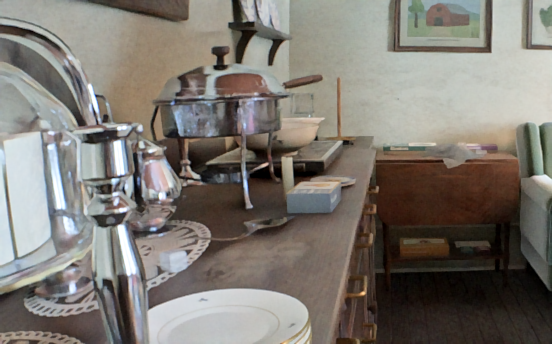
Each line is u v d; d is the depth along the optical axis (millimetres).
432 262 3664
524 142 3312
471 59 3406
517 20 3391
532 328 2866
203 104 994
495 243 3618
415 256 3319
